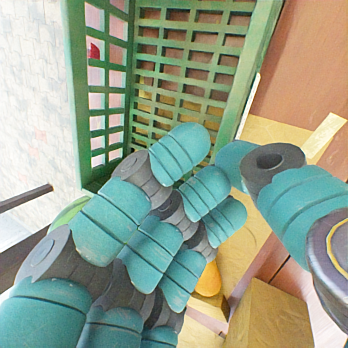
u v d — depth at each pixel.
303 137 0.231
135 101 0.307
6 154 2.589
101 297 0.091
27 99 1.924
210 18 0.231
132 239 0.110
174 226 0.110
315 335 0.326
